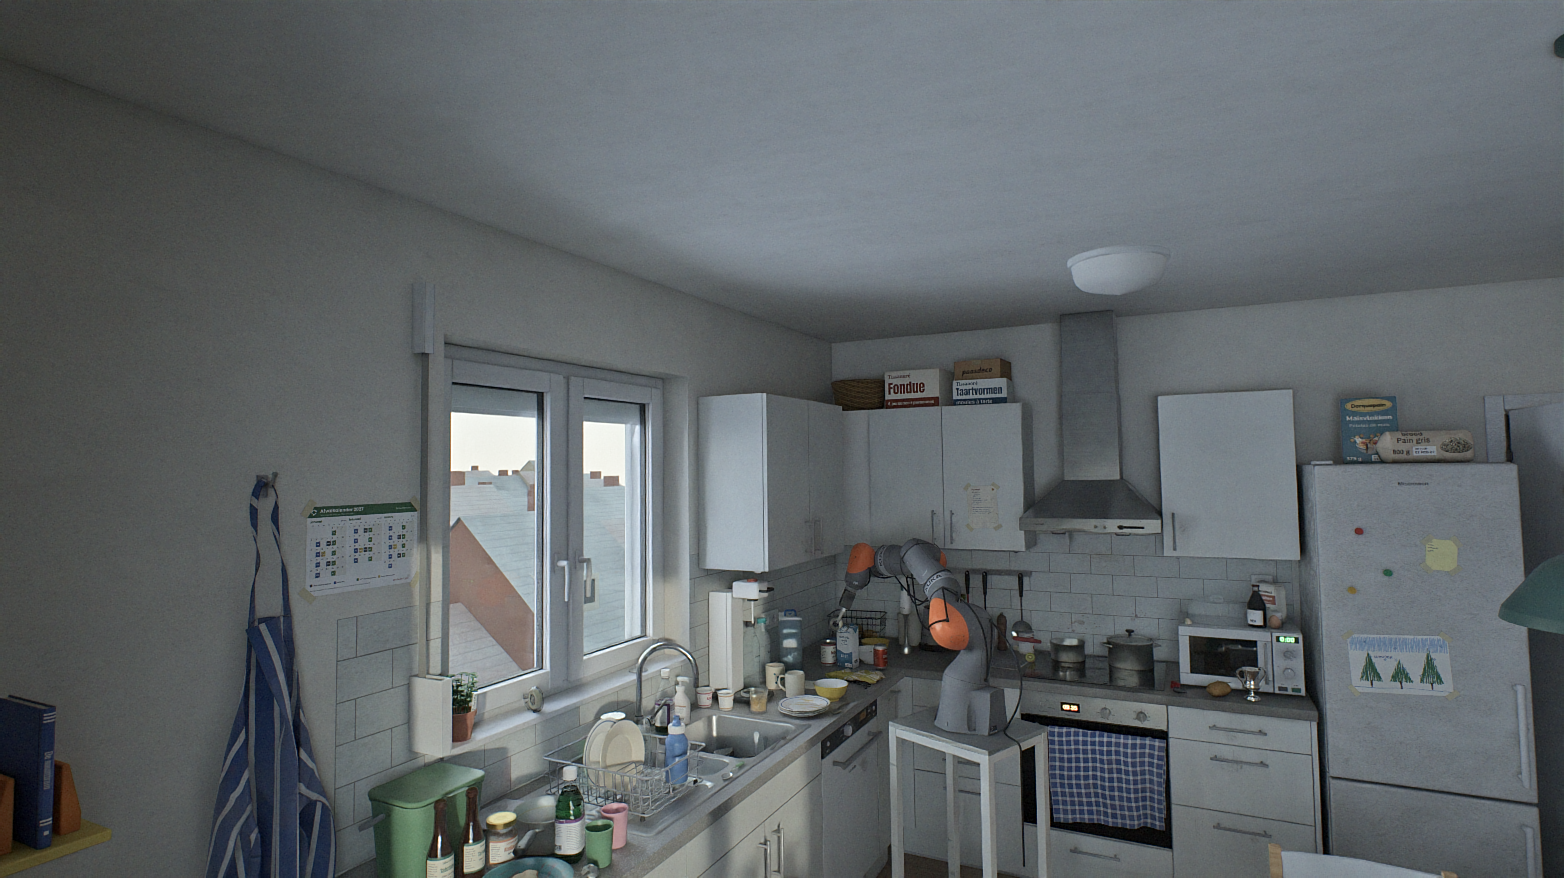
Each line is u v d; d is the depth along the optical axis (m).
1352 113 1.680
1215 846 3.175
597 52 1.395
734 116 1.655
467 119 1.652
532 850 1.951
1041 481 4.094
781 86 1.528
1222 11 1.295
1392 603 2.880
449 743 2.022
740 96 1.567
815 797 2.896
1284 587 3.596
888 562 3.403
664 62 1.432
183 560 1.610
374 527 1.990
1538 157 1.939
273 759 1.731
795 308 3.638
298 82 1.487
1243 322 3.714
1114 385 3.740
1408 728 2.845
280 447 1.791
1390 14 1.310
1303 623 3.463
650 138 1.759
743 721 3.008
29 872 1.381
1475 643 2.771
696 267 2.880
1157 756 3.218
